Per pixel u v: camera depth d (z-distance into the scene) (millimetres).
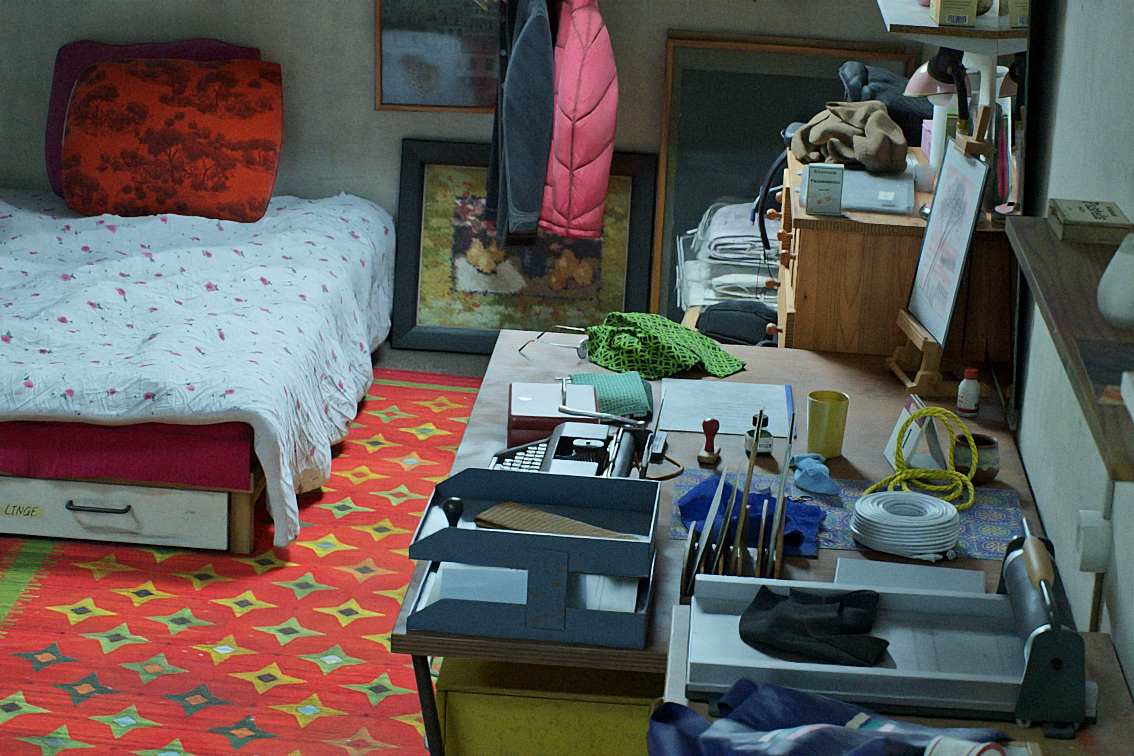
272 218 7116
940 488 4171
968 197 4633
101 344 5983
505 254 7471
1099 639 3317
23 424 5723
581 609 3467
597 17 6695
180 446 5708
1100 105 3756
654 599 3657
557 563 3447
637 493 3687
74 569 5650
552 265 7466
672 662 3180
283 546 5709
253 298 6417
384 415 6868
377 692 5093
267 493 5892
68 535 5800
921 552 3856
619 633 3472
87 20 7420
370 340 7112
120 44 7434
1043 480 4134
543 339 4957
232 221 7083
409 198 7445
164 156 7051
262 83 7142
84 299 6139
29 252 6757
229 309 6336
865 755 2675
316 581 5661
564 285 7470
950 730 2867
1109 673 3207
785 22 7288
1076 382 2488
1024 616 3085
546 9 6727
